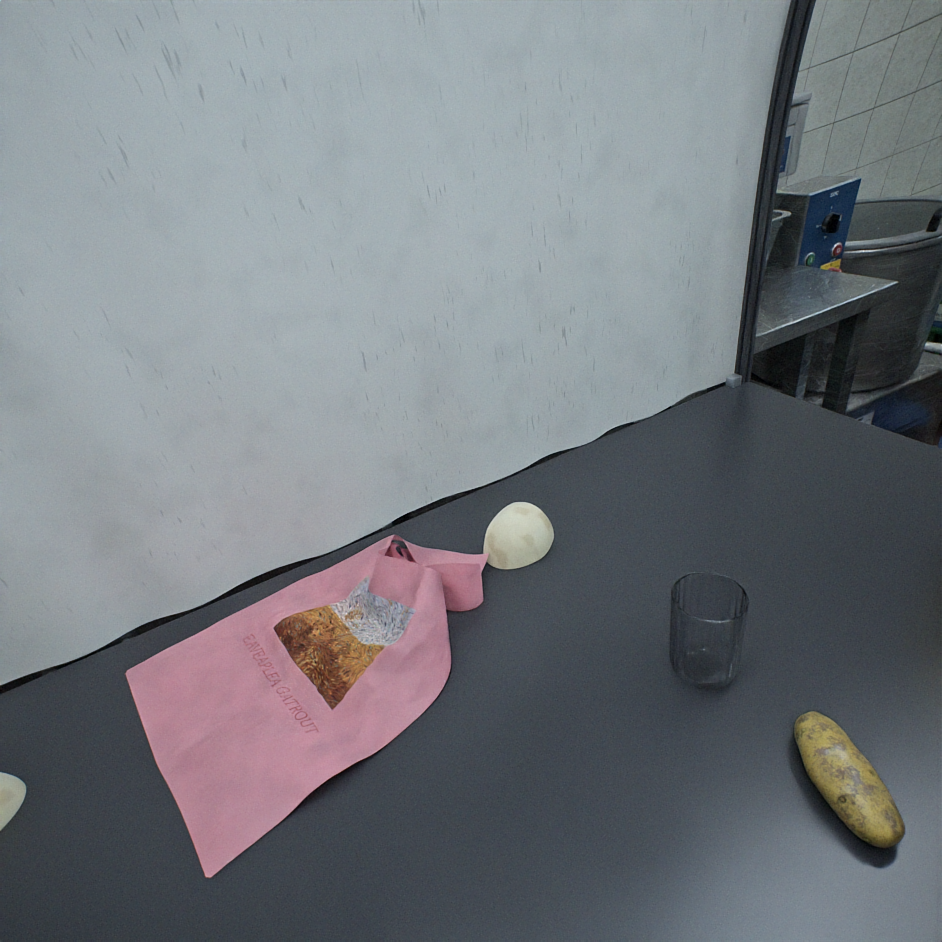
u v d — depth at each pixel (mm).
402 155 698
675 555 776
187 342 677
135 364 665
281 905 507
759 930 456
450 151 722
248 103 614
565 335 913
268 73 612
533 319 882
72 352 627
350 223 704
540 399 952
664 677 631
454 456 918
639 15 765
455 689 651
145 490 718
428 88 682
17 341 604
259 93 614
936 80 2154
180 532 762
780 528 793
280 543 842
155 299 646
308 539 852
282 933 492
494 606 742
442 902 491
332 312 736
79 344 628
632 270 923
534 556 794
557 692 632
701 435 998
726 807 522
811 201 1496
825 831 502
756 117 911
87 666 754
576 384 961
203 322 675
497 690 643
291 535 841
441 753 594
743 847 497
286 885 518
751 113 903
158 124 588
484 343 852
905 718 570
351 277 731
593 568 775
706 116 872
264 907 508
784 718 580
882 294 1390
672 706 604
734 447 958
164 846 561
